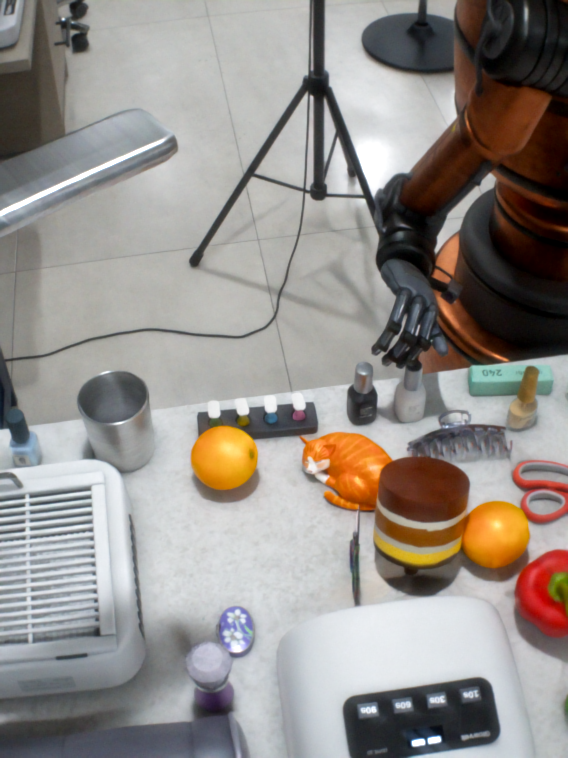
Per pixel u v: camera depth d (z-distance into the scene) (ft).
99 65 10.075
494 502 3.132
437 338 3.347
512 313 4.909
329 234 8.129
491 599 3.114
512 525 3.055
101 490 3.121
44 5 8.085
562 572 2.924
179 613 3.118
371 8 10.761
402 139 9.008
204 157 8.888
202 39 10.356
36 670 2.766
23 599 2.966
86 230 8.259
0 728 2.850
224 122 9.256
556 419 3.595
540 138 3.967
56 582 2.907
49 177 1.780
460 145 3.238
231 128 9.185
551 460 3.472
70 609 2.848
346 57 10.020
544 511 3.330
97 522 3.041
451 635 2.707
